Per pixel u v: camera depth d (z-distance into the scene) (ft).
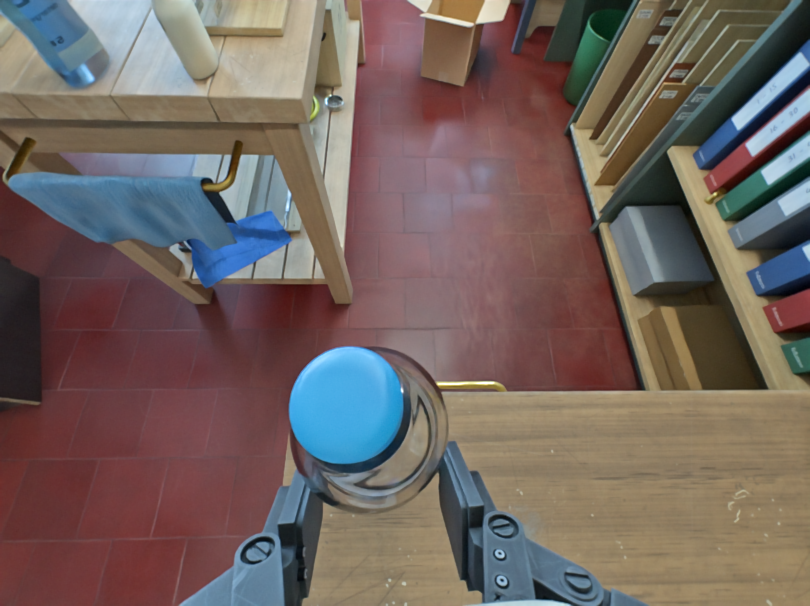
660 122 3.713
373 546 0.841
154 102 1.487
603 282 4.201
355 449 0.233
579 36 5.547
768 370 2.371
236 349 3.755
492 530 0.347
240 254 3.478
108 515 3.117
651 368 3.550
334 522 0.859
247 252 3.489
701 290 3.930
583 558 0.842
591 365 3.781
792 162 2.361
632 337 3.716
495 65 5.823
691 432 0.966
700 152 3.064
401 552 0.837
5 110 1.517
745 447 0.953
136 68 1.523
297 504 0.365
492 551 0.314
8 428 3.386
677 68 3.427
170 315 3.894
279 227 3.552
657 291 3.802
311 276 3.409
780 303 2.425
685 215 4.171
